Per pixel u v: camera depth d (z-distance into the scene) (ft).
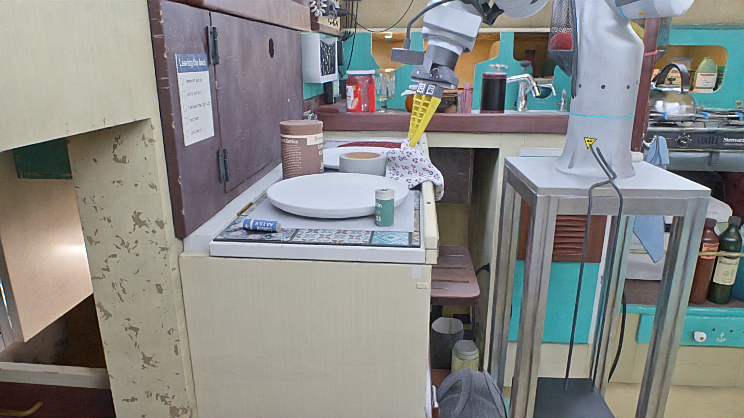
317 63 4.137
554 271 4.992
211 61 2.236
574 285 5.016
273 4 3.119
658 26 4.267
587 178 3.251
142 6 1.771
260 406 2.276
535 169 3.516
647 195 3.011
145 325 2.128
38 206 2.903
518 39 7.143
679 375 5.470
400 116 4.670
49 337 4.722
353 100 4.861
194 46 2.086
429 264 2.002
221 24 2.359
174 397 2.225
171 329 2.121
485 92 4.840
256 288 2.099
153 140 1.882
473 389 3.103
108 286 2.088
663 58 7.243
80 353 5.933
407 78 6.100
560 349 5.309
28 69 1.255
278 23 3.253
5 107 1.187
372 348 2.132
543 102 6.034
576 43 3.217
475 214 6.502
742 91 5.787
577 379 4.290
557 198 3.045
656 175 3.336
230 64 2.488
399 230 2.154
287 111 3.623
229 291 2.116
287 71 3.592
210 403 2.297
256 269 2.073
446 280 3.945
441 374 4.273
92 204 1.984
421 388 2.168
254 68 2.859
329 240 2.044
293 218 2.317
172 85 1.907
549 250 3.145
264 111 3.072
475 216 6.497
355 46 6.046
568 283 5.015
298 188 2.725
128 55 1.694
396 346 2.119
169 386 2.210
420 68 2.922
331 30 5.167
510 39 5.861
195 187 2.135
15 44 1.210
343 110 5.050
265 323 2.145
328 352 2.158
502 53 5.915
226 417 2.312
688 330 5.233
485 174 5.681
